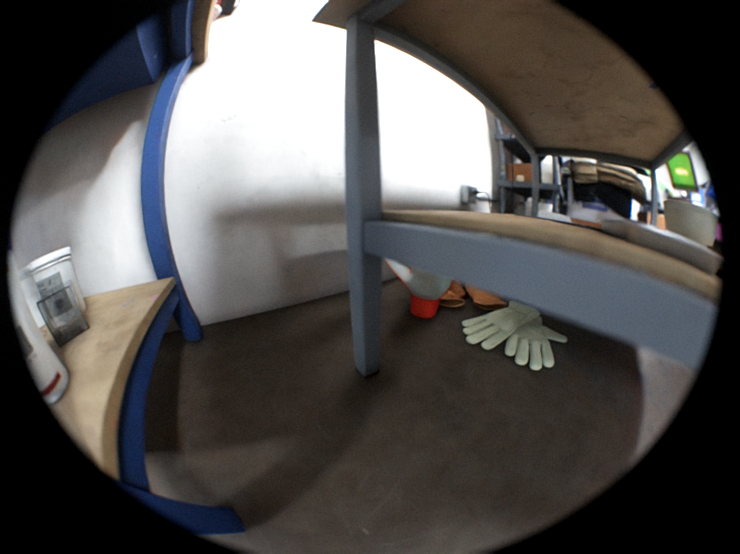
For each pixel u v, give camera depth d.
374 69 0.154
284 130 0.415
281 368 0.327
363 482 0.113
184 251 0.371
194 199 0.352
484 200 1.088
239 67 0.249
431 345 0.395
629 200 0.508
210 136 0.316
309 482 0.107
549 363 0.255
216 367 0.297
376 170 0.207
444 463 0.132
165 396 0.179
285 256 0.534
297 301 0.592
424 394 0.267
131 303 0.176
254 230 0.465
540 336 0.342
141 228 0.284
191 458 0.085
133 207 0.255
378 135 0.193
